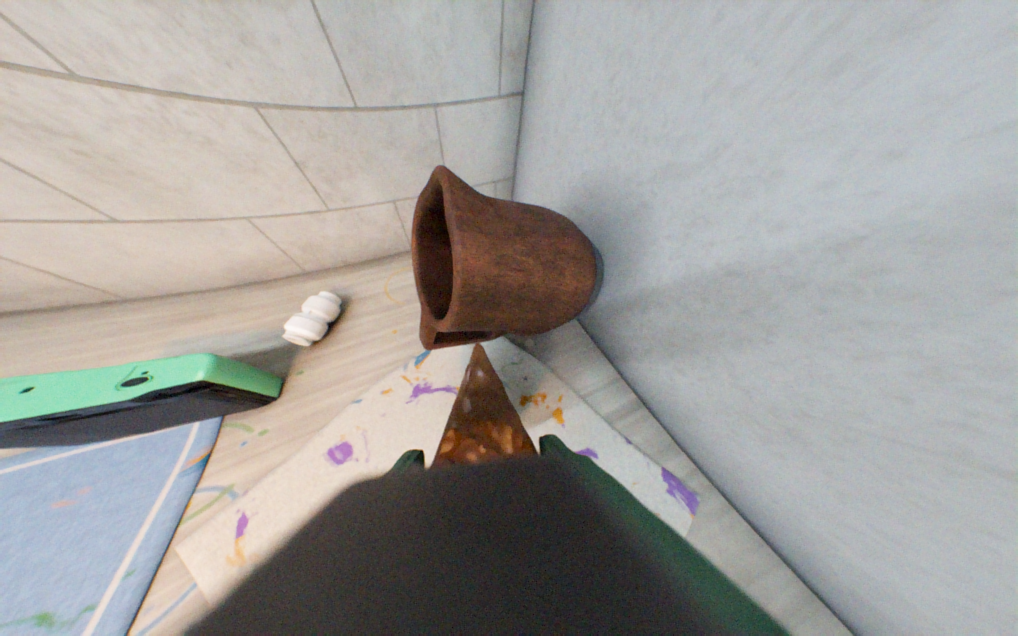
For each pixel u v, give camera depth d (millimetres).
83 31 181
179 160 219
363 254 332
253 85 201
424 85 229
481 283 141
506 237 146
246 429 226
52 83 190
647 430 235
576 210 244
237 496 203
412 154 262
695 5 142
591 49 190
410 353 270
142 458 216
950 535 139
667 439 232
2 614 184
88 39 182
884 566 161
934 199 107
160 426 218
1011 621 142
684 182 157
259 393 223
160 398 187
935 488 134
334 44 199
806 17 118
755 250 141
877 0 109
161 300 294
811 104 119
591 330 290
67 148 208
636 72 167
